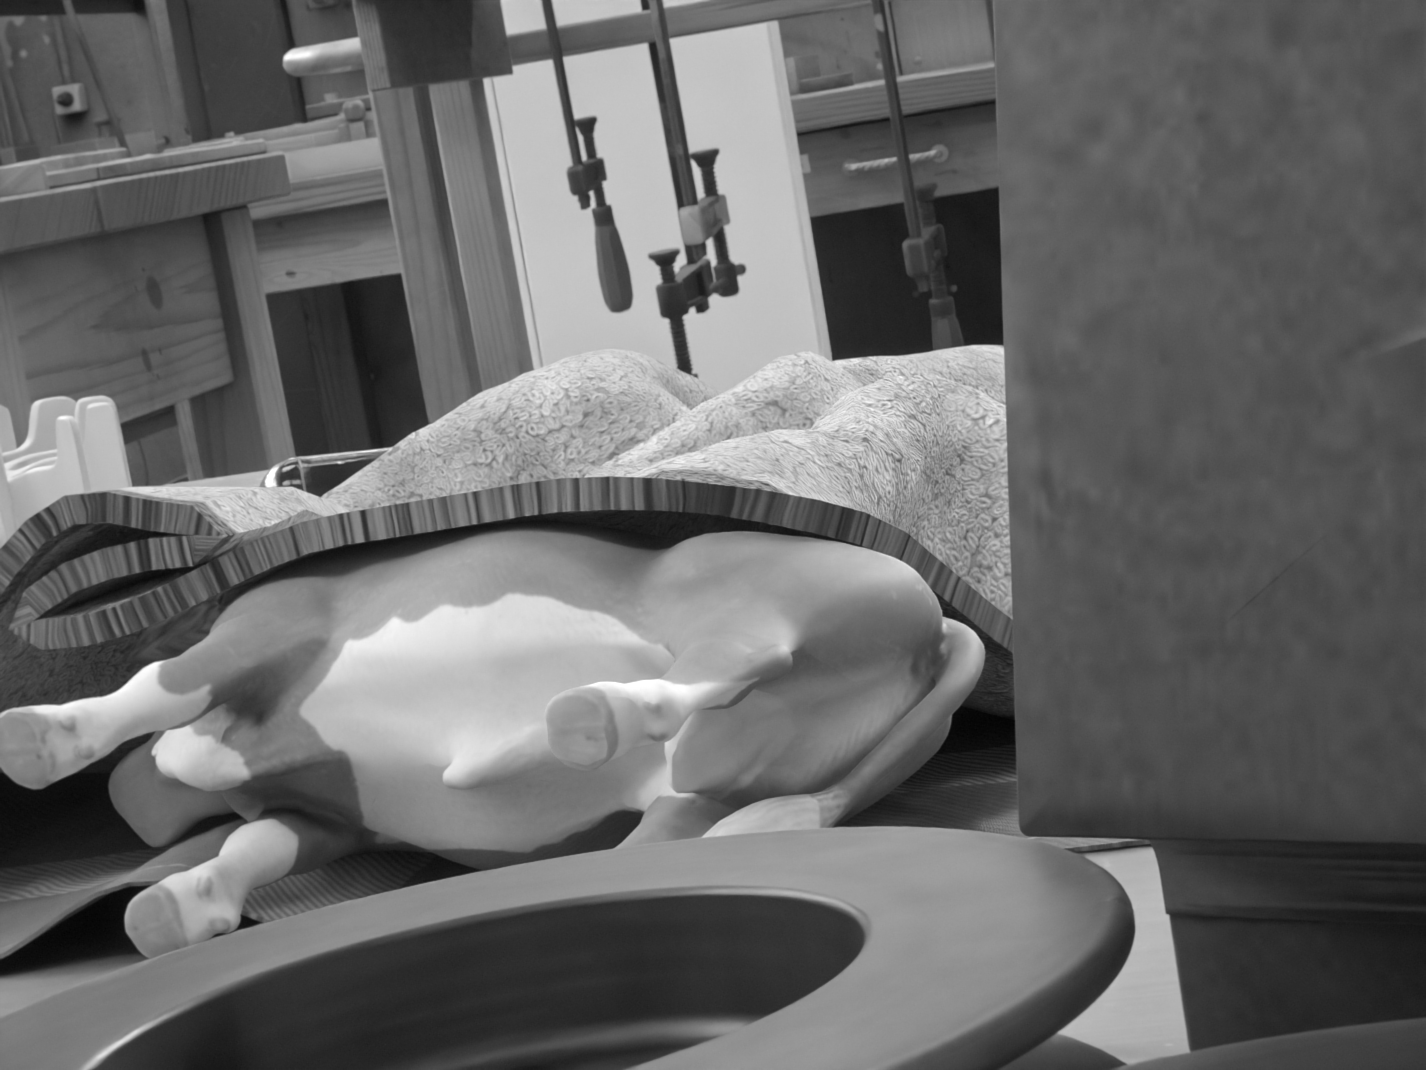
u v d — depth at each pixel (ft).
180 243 9.172
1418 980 0.811
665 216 11.935
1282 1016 0.839
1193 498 0.769
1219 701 0.764
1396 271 0.735
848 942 0.722
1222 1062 0.594
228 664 1.249
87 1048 0.723
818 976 0.742
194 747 1.278
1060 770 0.793
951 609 1.267
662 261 8.994
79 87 27.328
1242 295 0.760
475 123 8.823
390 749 1.240
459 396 8.391
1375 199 0.738
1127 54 0.781
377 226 14.330
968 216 16.127
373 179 14.093
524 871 0.832
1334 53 0.745
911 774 1.233
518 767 1.202
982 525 1.403
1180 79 0.771
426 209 8.318
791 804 1.157
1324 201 0.746
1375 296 0.738
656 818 1.170
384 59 7.847
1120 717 0.782
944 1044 0.593
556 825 1.227
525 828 1.229
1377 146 0.738
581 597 1.221
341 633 1.263
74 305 8.368
